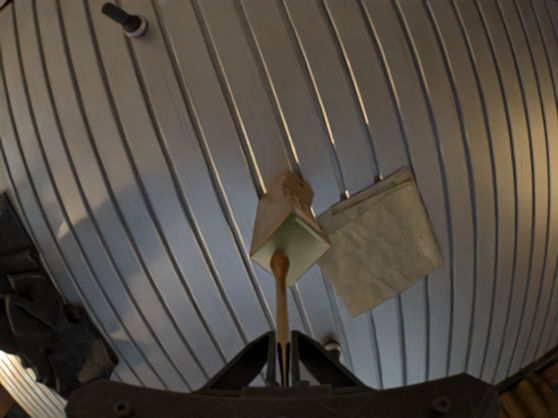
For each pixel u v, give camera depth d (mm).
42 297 382
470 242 374
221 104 330
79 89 333
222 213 370
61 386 458
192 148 347
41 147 352
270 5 291
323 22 296
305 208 286
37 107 328
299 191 318
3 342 377
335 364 104
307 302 406
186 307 415
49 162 353
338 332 424
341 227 364
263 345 125
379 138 336
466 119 322
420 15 283
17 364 507
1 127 335
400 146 338
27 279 393
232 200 365
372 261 376
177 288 405
